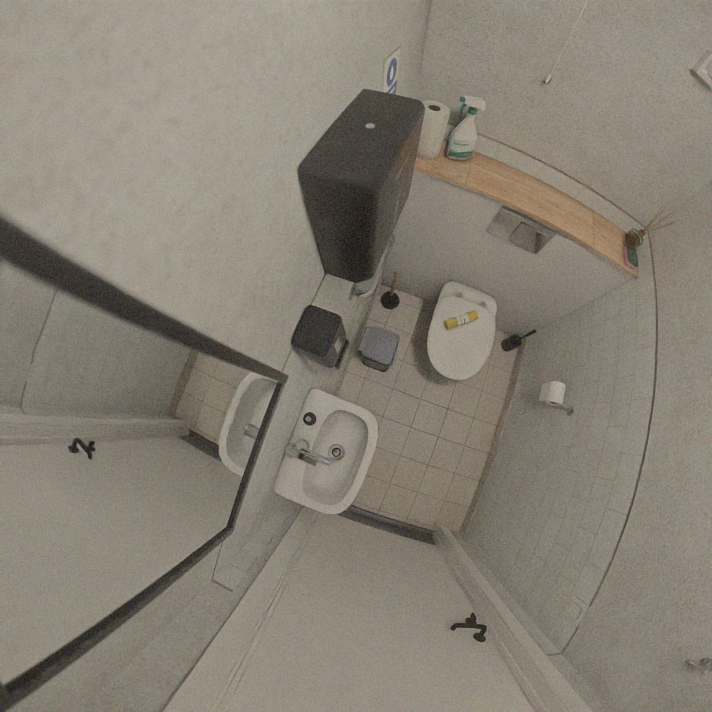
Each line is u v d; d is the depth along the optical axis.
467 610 0.836
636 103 0.420
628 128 0.511
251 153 0.250
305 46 0.212
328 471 1.056
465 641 0.633
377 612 0.730
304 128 0.316
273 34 0.163
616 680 0.258
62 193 0.090
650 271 0.777
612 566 0.534
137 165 0.135
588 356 1.098
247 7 0.117
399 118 0.382
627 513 0.587
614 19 0.236
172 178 0.172
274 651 0.433
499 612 0.727
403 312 1.956
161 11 0.067
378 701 0.351
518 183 0.899
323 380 1.205
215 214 0.246
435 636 0.648
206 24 0.102
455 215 1.076
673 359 0.606
